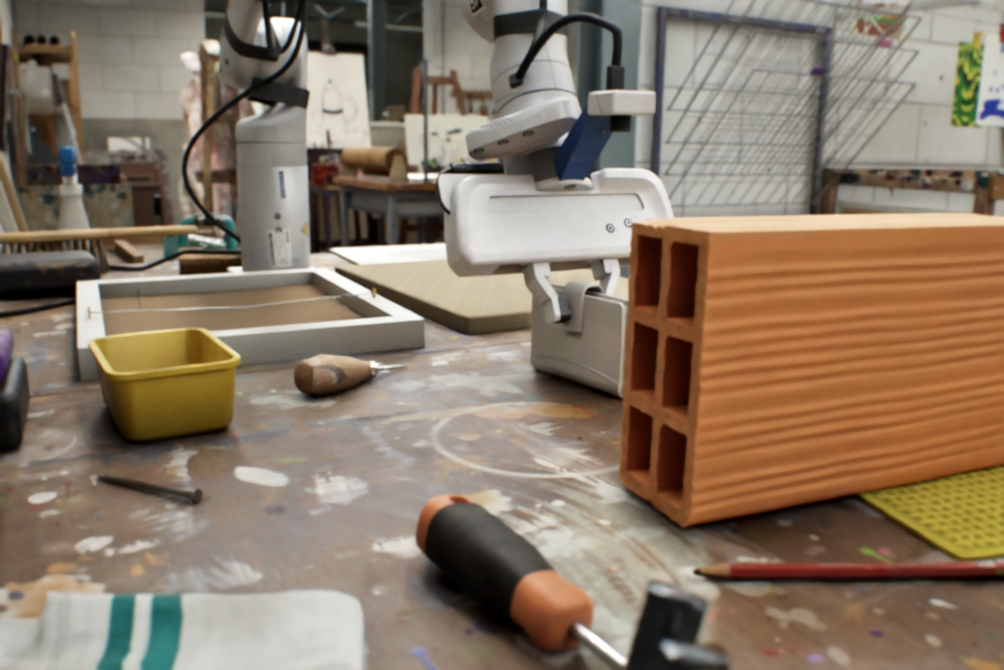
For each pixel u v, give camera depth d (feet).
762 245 1.327
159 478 1.609
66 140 20.279
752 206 10.213
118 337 2.046
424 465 1.699
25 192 11.721
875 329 1.458
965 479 1.624
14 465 1.655
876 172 10.908
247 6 3.233
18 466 1.651
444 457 1.744
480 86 31.105
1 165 5.273
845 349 1.444
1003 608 1.180
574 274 3.774
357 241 23.761
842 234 1.385
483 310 2.943
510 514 1.481
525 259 2.173
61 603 1.056
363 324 2.564
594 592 1.225
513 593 1.097
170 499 1.516
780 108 10.117
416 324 2.641
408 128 24.681
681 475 1.492
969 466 1.634
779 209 10.436
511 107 2.288
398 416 1.999
